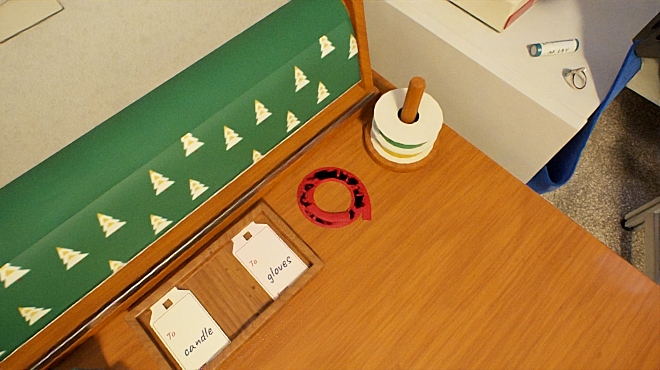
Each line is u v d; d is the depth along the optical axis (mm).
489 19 453
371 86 478
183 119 324
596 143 1356
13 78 317
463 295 389
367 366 362
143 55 388
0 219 279
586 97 420
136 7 350
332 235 417
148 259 388
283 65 360
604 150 1343
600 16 473
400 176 447
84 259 318
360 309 384
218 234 418
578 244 412
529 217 425
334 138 470
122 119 315
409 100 390
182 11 386
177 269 402
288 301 380
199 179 356
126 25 355
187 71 339
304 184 441
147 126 314
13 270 285
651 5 481
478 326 377
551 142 438
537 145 455
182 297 380
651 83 1229
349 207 429
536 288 392
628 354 366
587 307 384
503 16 438
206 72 335
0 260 279
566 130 413
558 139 428
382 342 371
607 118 1401
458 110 516
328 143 467
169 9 375
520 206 431
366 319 380
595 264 402
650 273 1035
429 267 402
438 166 453
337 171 448
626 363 362
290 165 432
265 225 411
